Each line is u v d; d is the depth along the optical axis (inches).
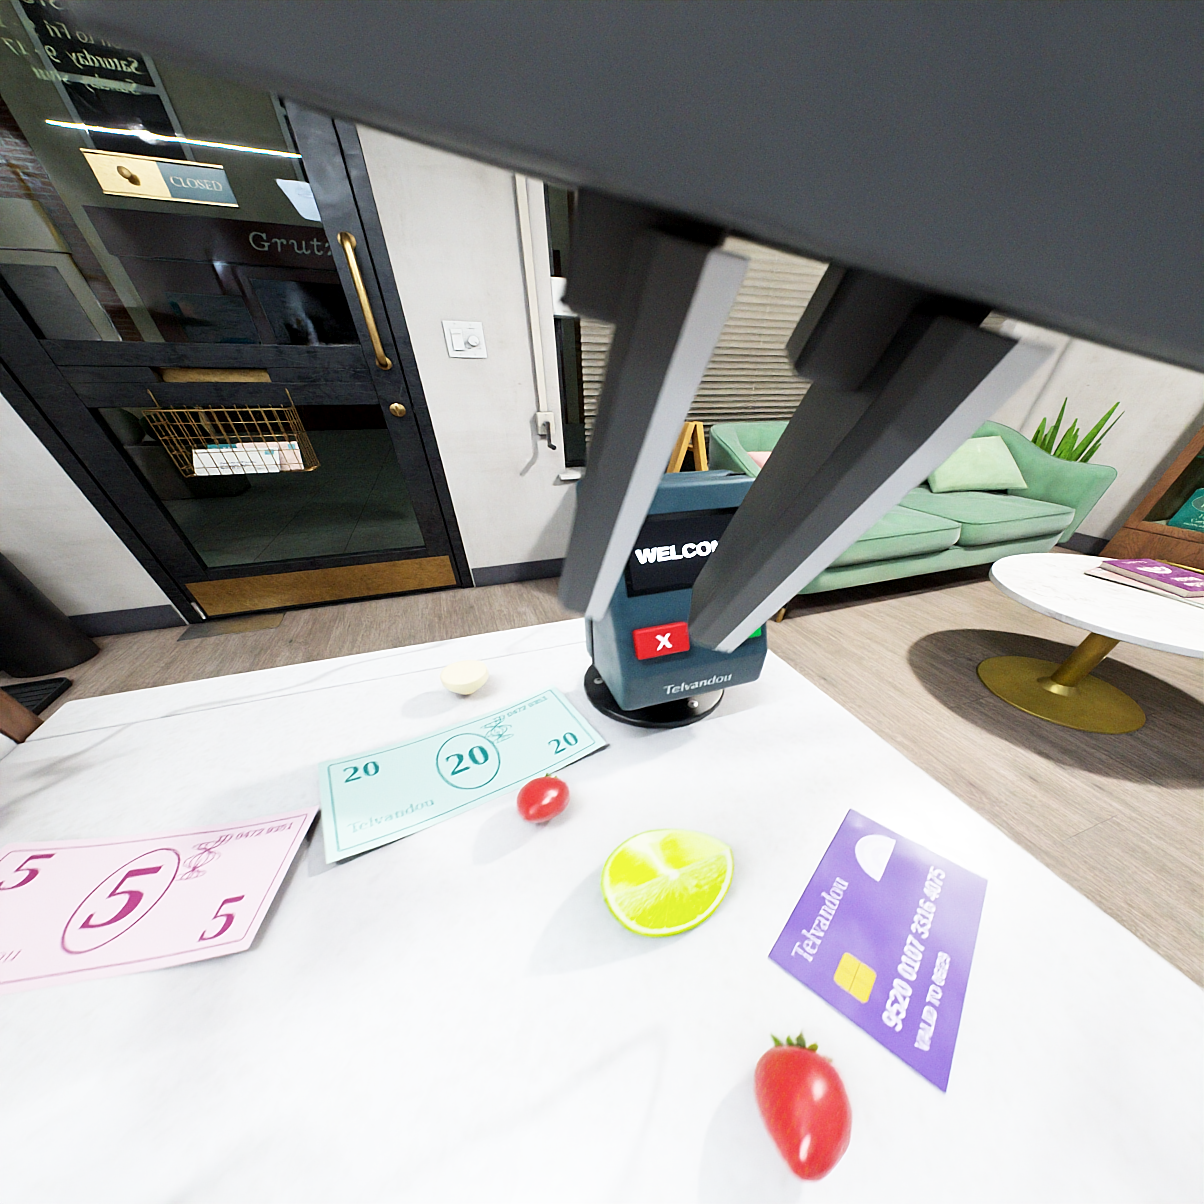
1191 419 76.32
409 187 45.83
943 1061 5.15
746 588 2.48
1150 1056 5.22
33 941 6.22
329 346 51.58
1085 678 53.50
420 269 49.91
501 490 68.22
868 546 58.46
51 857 7.23
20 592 50.12
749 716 10.46
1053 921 6.52
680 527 7.75
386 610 69.12
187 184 41.65
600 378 64.96
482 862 7.27
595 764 9.13
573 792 8.51
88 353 45.61
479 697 11.03
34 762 9.10
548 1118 4.76
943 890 6.88
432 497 65.71
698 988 5.78
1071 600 41.77
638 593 7.79
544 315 56.42
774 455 2.63
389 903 6.70
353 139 42.70
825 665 56.40
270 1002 5.63
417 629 63.95
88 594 58.30
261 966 5.97
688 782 8.73
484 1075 5.05
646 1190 4.34
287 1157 4.51
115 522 54.61
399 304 51.12
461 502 67.29
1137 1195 4.33
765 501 2.43
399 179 45.26
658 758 9.28
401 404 57.34
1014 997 5.71
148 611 61.75
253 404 52.44
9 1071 5.06
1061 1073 5.09
